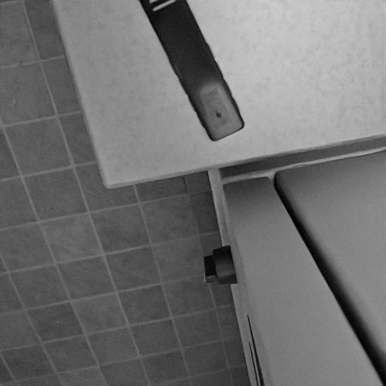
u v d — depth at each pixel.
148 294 1.344
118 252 1.269
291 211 0.262
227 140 0.246
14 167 1.118
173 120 0.236
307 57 0.234
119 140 0.236
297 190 0.267
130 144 0.237
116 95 0.226
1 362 1.358
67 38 0.211
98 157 0.238
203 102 0.224
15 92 1.046
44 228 1.200
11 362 1.365
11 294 1.266
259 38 0.226
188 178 1.212
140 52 0.219
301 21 0.226
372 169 0.281
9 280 1.247
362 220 0.220
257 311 0.168
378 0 0.228
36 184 1.147
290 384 0.133
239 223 0.241
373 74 0.244
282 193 0.284
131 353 1.427
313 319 0.159
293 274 0.188
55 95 1.065
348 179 0.271
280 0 0.220
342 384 0.130
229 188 0.291
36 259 1.233
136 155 0.240
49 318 1.321
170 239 1.279
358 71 0.242
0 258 1.216
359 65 0.241
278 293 0.177
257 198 0.269
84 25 0.210
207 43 0.214
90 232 1.228
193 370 1.502
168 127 0.237
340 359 0.139
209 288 1.374
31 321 1.316
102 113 0.228
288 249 0.208
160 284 1.338
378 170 0.278
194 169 0.250
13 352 1.350
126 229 1.243
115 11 0.210
